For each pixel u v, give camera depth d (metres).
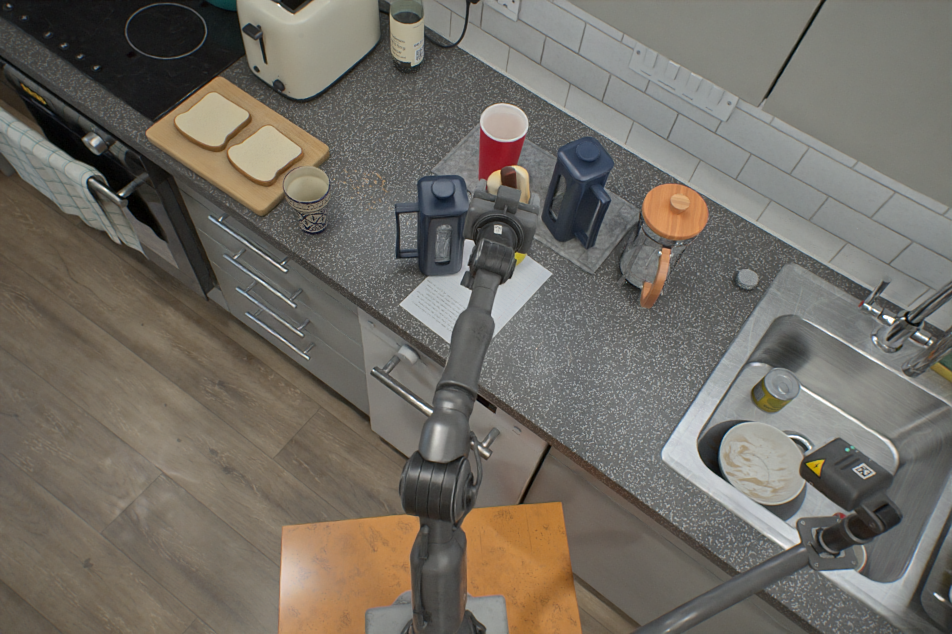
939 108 0.851
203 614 1.998
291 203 1.380
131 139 1.545
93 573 2.024
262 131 1.531
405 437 1.987
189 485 2.139
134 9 1.682
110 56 1.618
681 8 0.943
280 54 1.513
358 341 1.723
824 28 0.860
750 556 1.263
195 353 2.316
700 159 1.541
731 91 0.981
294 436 2.224
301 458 2.196
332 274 1.437
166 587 2.020
